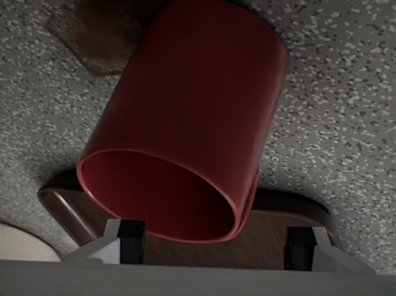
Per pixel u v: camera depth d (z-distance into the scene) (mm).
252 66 310
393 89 336
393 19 299
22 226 666
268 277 200
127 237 238
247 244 524
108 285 193
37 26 388
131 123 282
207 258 572
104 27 368
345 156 396
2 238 661
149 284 194
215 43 306
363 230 459
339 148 391
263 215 477
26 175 563
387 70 327
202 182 351
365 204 432
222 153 283
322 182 427
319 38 324
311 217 428
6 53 421
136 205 341
